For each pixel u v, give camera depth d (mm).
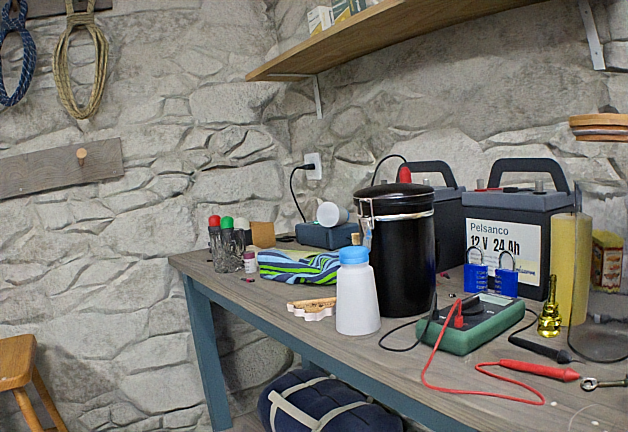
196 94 1293
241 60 1347
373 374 462
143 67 1197
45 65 1047
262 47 1376
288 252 1103
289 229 1517
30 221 1101
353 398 1114
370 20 743
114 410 1286
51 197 1124
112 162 1180
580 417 262
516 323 478
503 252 555
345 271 529
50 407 1079
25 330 1123
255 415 1445
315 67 1148
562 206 522
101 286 1230
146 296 1303
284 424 1131
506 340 439
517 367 363
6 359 871
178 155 1296
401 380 419
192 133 1307
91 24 1037
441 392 367
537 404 299
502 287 562
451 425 416
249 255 933
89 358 1232
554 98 601
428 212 545
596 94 516
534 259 527
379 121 1056
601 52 472
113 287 1249
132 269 1272
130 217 1250
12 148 1042
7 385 761
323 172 1337
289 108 1433
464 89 788
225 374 1467
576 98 557
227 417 1367
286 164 1479
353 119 1147
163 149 1270
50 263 1145
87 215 1185
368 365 468
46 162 1083
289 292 763
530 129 670
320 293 734
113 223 1226
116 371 1279
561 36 539
